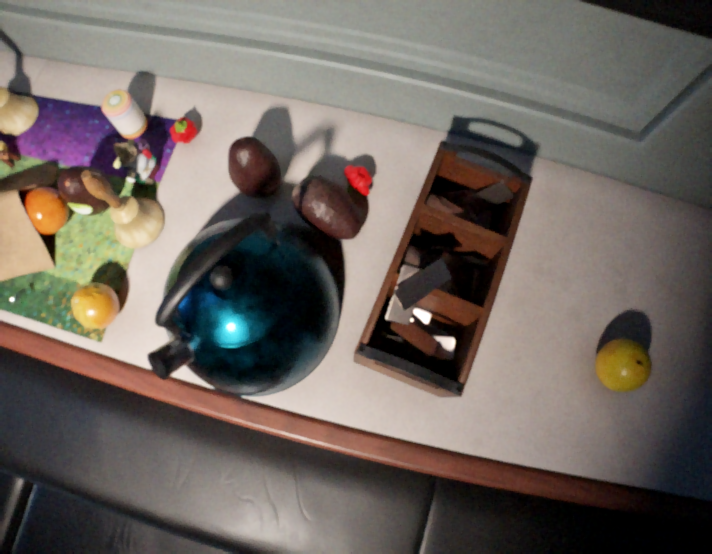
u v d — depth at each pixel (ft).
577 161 2.225
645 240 2.182
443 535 1.957
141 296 2.044
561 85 1.741
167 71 2.311
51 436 2.014
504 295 2.089
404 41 1.760
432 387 1.664
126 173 1.979
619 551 1.944
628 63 1.542
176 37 1.911
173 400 1.924
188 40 1.911
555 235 2.172
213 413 1.917
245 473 2.006
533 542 1.955
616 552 1.943
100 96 2.322
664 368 2.018
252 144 1.866
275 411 1.927
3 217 1.894
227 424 2.085
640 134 1.841
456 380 1.638
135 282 2.060
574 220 2.196
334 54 1.894
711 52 1.345
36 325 1.993
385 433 1.923
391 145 2.270
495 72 1.772
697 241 2.191
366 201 2.188
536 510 2.002
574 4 1.380
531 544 1.953
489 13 1.519
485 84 1.828
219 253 1.360
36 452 1.993
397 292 1.633
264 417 1.917
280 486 1.995
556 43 1.561
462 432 1.931
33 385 2.068
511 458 1.905
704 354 2.039
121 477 1.985
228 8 1.779
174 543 2.971
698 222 2.220
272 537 1.940
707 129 1.722
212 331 1.601
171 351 1.609
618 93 1.699
